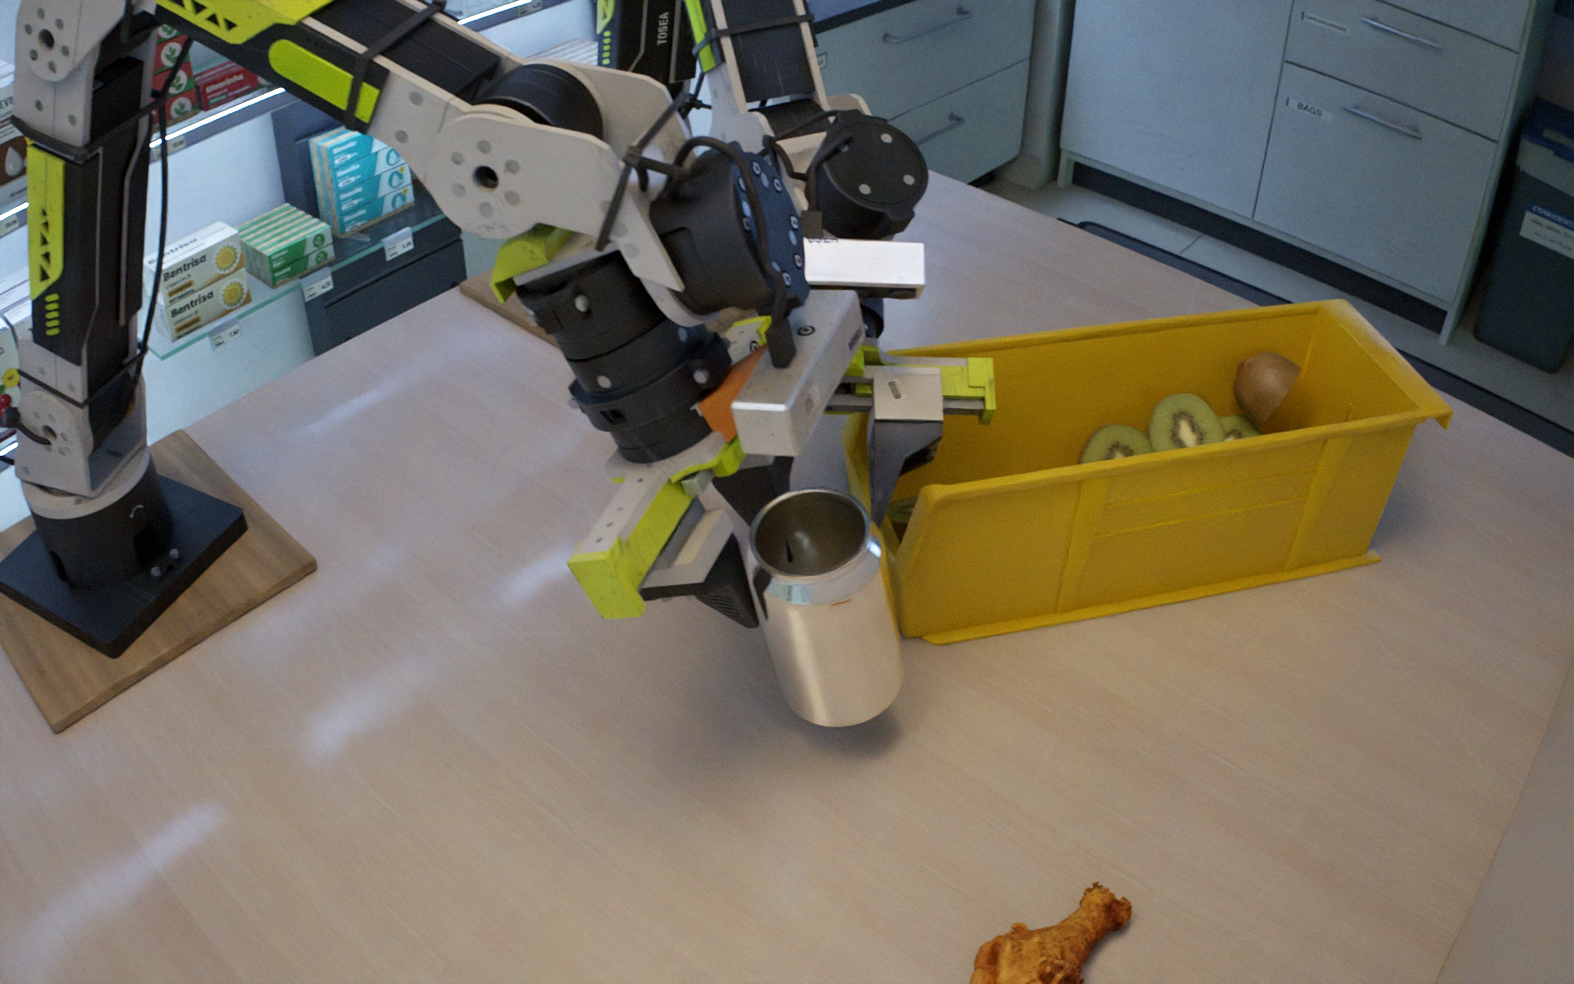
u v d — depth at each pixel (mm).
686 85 917
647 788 663
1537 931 367
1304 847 630
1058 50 2743
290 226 1763
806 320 543
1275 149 2527
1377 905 597
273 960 562
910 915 603
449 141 478
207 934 568
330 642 736
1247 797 659
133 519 719
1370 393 788
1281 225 2608
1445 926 582
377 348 990
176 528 774
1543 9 2147
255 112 1545
